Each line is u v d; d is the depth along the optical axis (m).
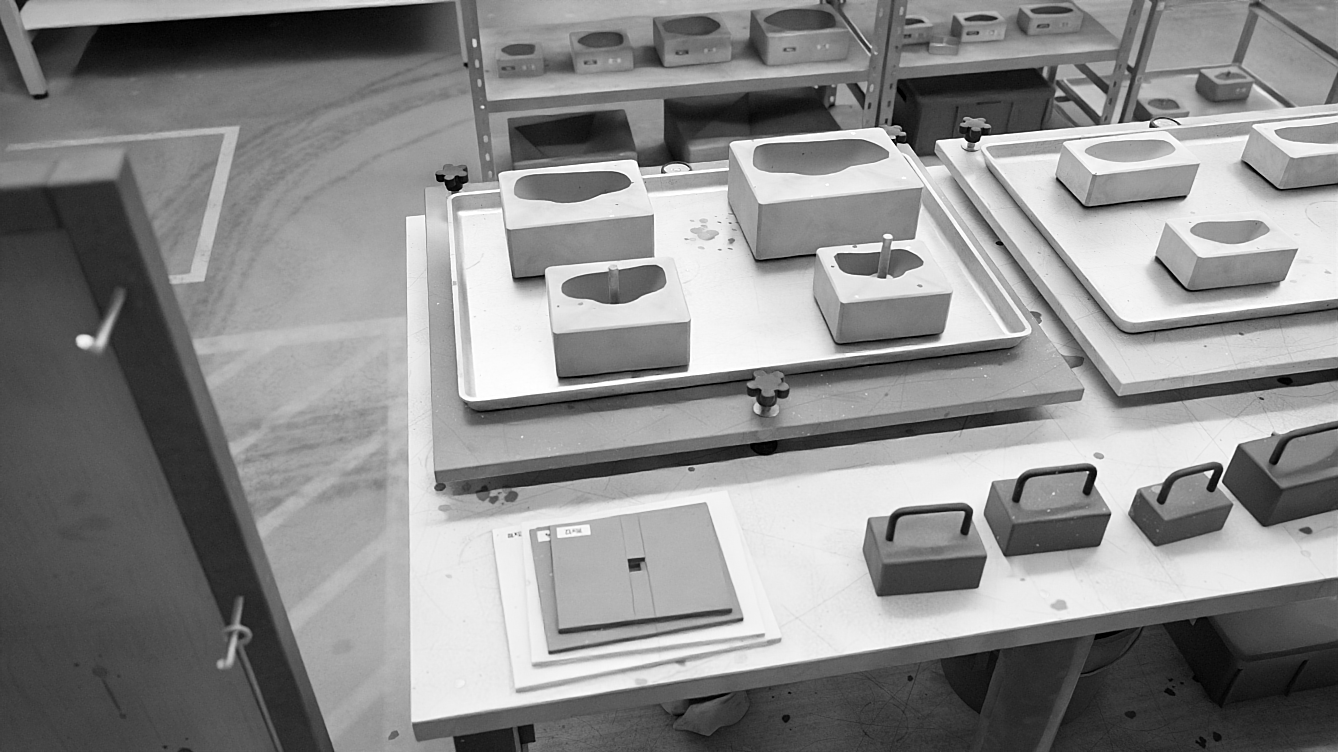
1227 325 1.225
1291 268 1.307
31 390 0.677
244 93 3.783
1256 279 1.272
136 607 0.810
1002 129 3.149
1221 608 1.017
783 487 1.106
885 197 1.293
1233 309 1.206
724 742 1.608
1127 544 1.049
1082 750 1.597
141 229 0.619
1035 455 1.141
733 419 1.109
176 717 0.897
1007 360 1.179
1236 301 1.257
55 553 0.763
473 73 2.671
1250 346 1.197
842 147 1.385
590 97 2.769
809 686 1.680
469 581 1.015
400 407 2.554
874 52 2.828
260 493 2.346
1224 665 1.615
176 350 0.659
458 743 0.978
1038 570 1.025
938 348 1.161
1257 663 1.577
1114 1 4.394
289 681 0.868
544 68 2.864
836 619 0.982
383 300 2.872
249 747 0.939
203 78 3.872
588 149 3.101
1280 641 1.736
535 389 1.142
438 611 0.990
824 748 1.600
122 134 3.560
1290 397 1.209
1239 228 1.299
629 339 1.132
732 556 1.022
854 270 1.237
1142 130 1.519
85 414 0.695
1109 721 1.633
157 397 0.676
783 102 3.129
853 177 1.308
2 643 0.809
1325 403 1.202
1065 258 1.307
